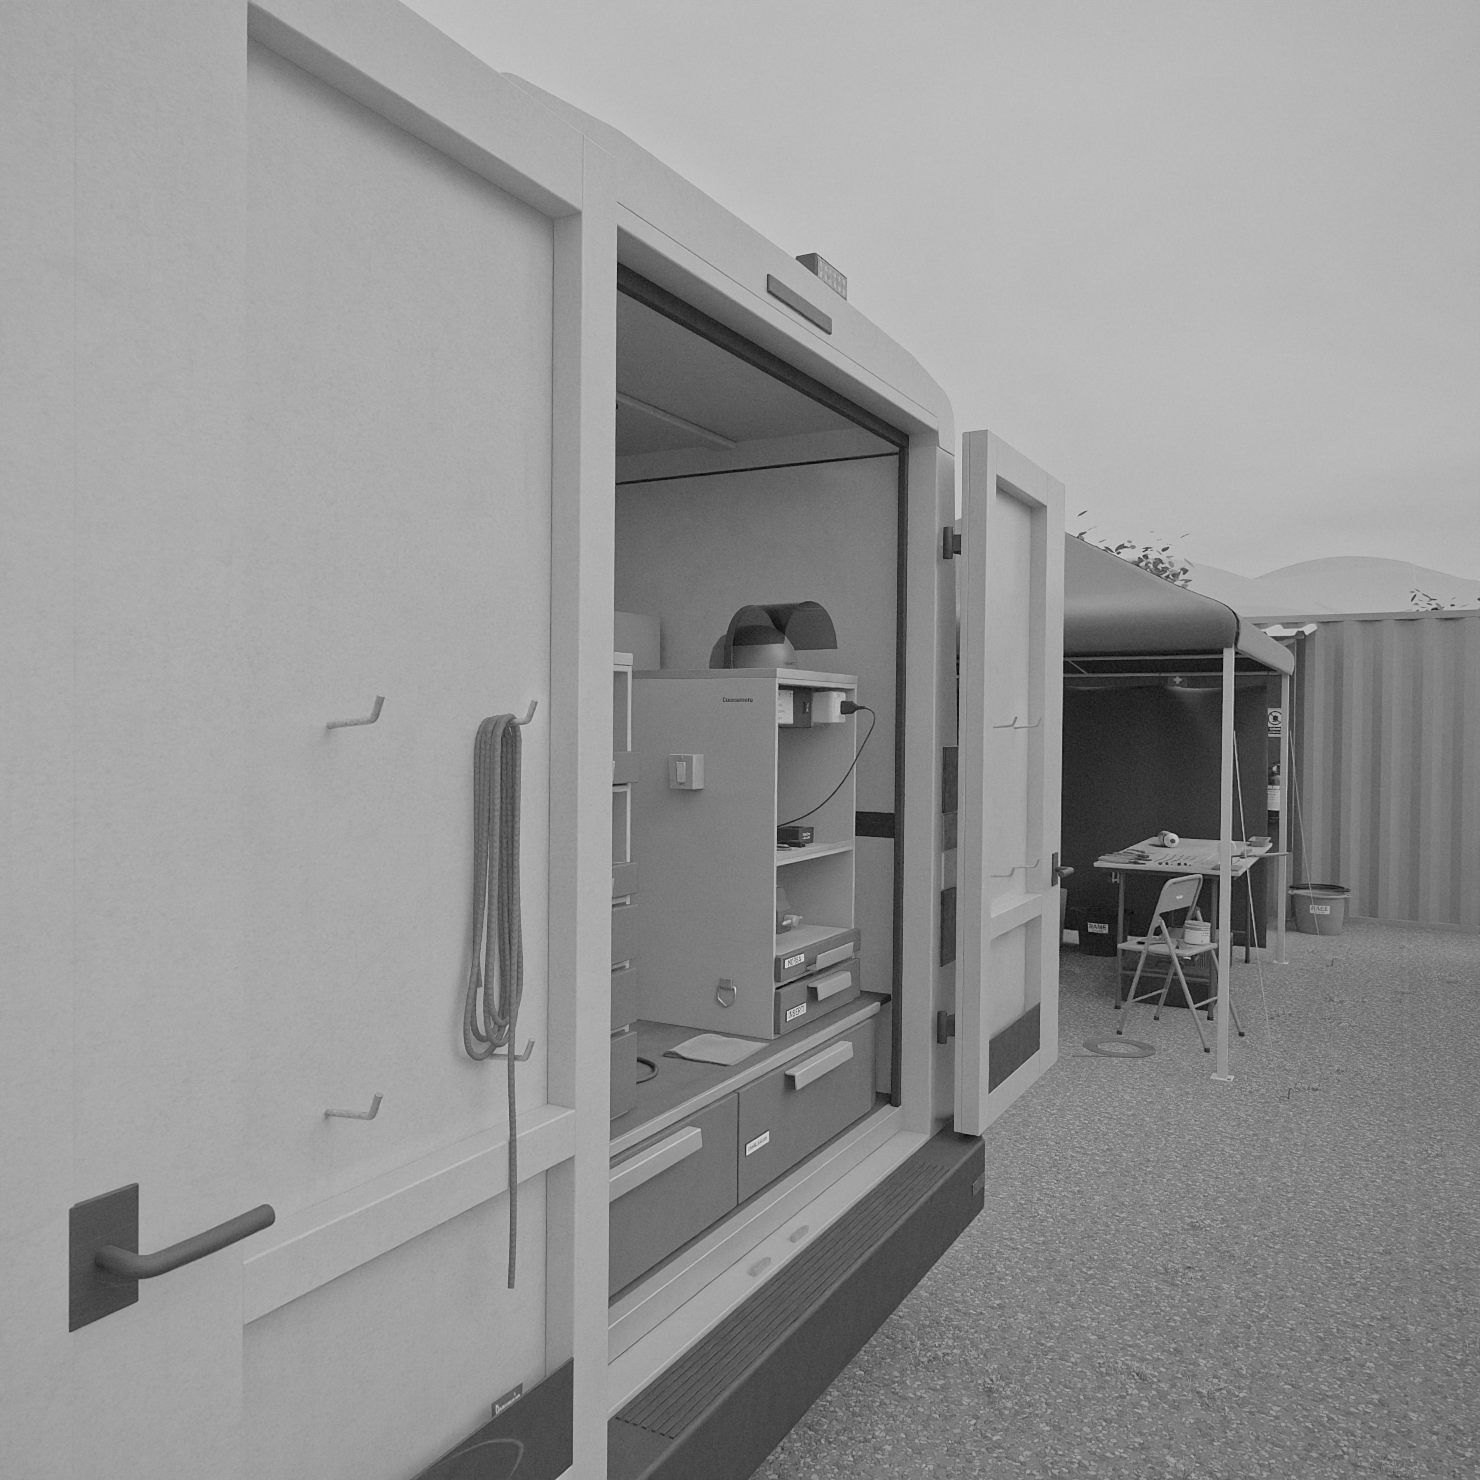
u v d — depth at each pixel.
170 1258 0.946
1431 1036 5.999
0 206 0.875
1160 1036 5.948
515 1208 1.402
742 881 2.747
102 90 0.947
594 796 1.541
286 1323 1.183
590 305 1.517
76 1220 0.936
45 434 0.906
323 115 1.199
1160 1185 4.016
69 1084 0.931
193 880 1.029
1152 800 8.251
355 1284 1.261
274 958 1.163
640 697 2.881
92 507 0.945
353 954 1.251
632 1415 1.812
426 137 1.309
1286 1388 2.790
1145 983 6.649
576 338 1.507
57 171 0.911
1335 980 7.310
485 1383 1.445
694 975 2.813
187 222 1.014
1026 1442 2.570
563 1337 1.530
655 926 2.865
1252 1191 3.972
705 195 2.011
